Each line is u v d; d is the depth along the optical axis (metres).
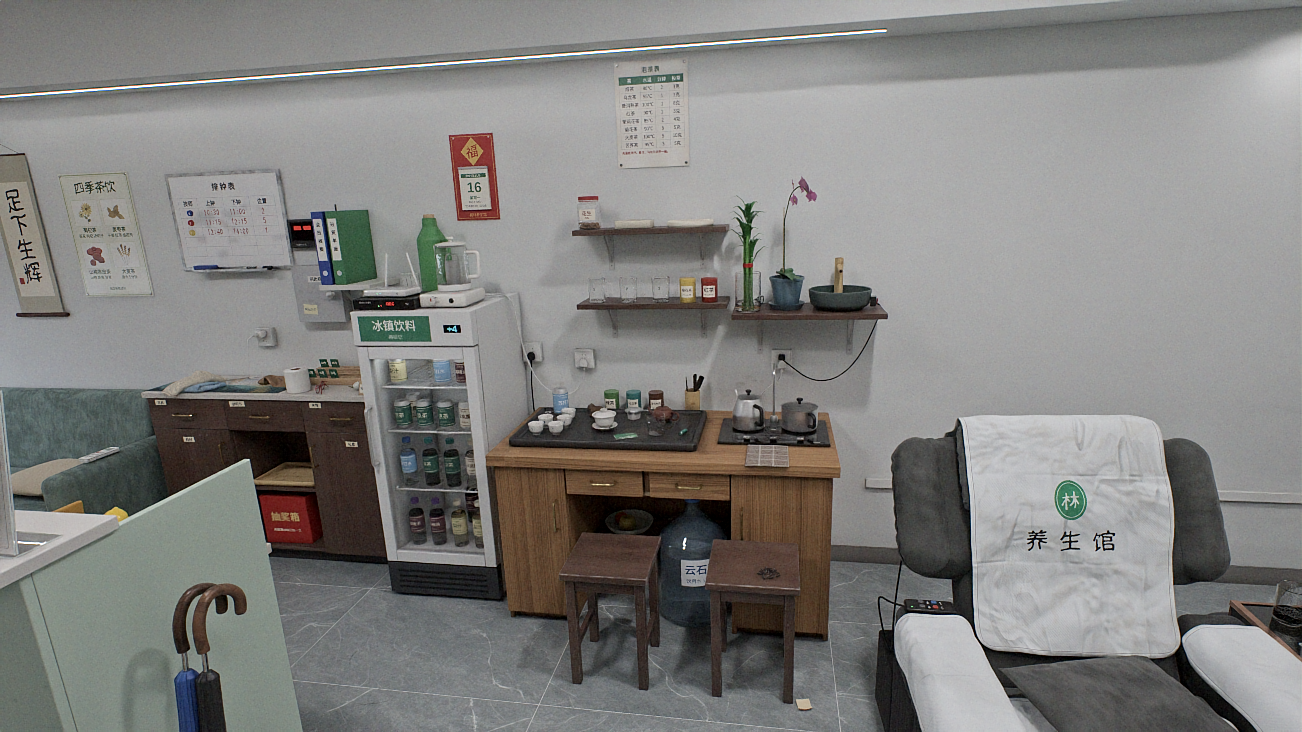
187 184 3.245
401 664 2.565
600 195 2.935
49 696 1.322
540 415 2.851
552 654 2.590
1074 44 2.500
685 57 2.734
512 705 2.336
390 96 2.982
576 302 3.074
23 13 2.862
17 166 3.378
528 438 2.684
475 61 2.725
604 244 2.986
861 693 2.333
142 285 3.438
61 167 3.352
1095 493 1.851
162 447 3.274
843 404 2.983
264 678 1.866
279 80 3.021
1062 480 1.870
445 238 3.026
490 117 2.931
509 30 2.545
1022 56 2.537
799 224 2.824
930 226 2.740
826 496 2.440
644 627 2.319
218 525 1.706
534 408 3.189
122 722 1.459
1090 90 2.527
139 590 1.495
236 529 1.763
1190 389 2.728
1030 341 2.785
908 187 2.718
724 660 2.522
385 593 3.038
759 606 2.597
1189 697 1.601
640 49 2.614
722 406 3.080
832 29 2.438
